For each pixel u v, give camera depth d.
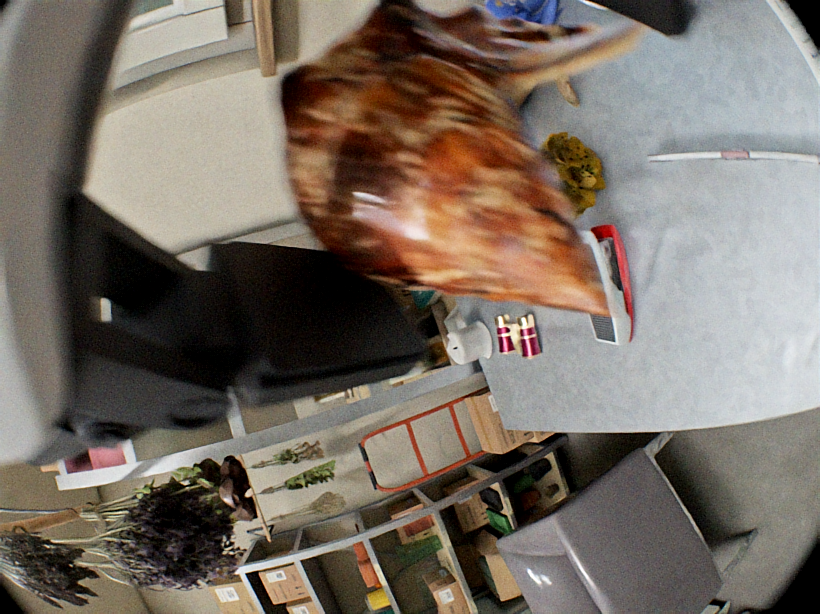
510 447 1.617
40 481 1.017
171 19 0.301
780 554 0.380
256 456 1.866
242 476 0.501
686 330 0.272
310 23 0.371
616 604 0.577
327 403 2.052
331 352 0.054
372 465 1.978
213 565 0.232
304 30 0.379
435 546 1.777
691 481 0.955
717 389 0.240
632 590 0.594
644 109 0.249
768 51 0.098
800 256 0.138
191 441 0.915
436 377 0.755
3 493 0.661
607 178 0.324
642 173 0.279
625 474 0.861
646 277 0.310
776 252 0.162
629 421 0.368
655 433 1.149
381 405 0.715
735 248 0.203
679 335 0.281
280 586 1.288
